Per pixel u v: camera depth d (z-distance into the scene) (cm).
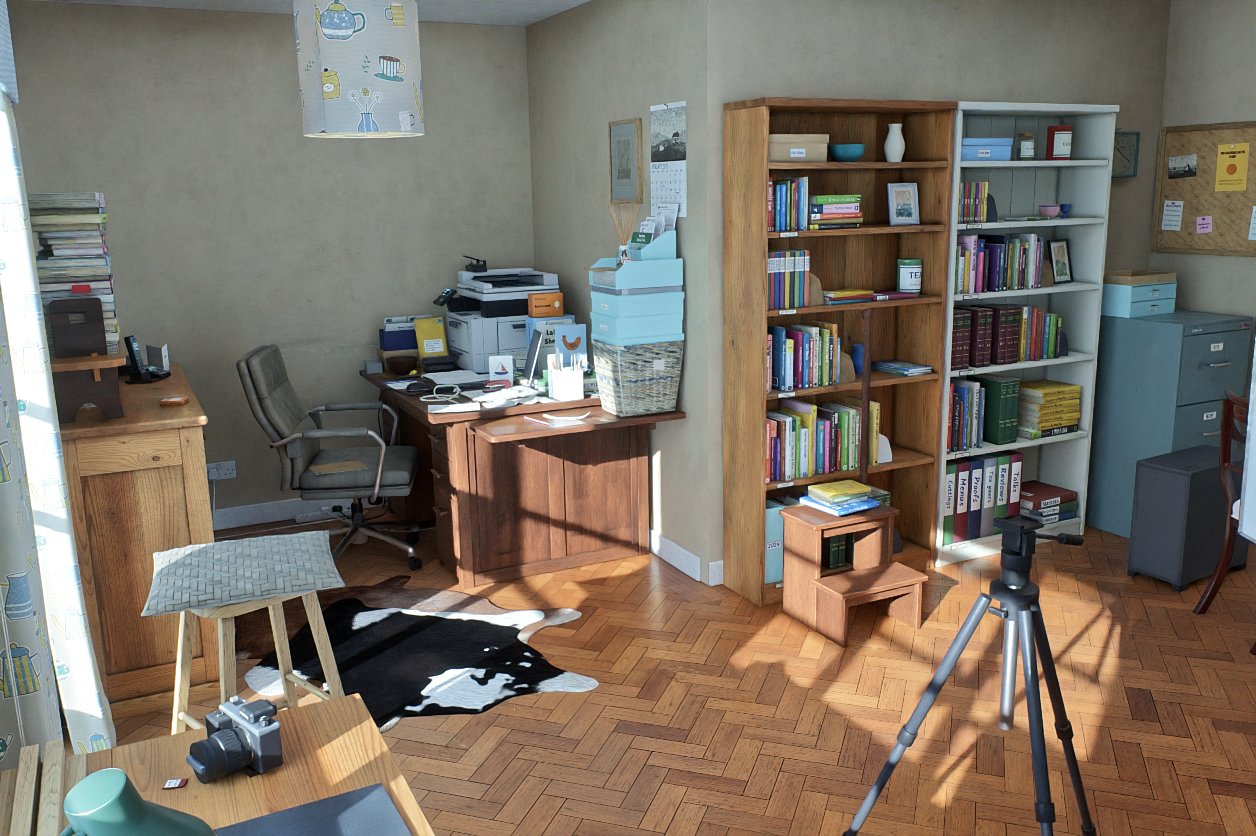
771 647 382.6
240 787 164.0
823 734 321.4
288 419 455.6
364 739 177.6
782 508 417.3
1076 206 478.3
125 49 474.1
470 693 351.1
